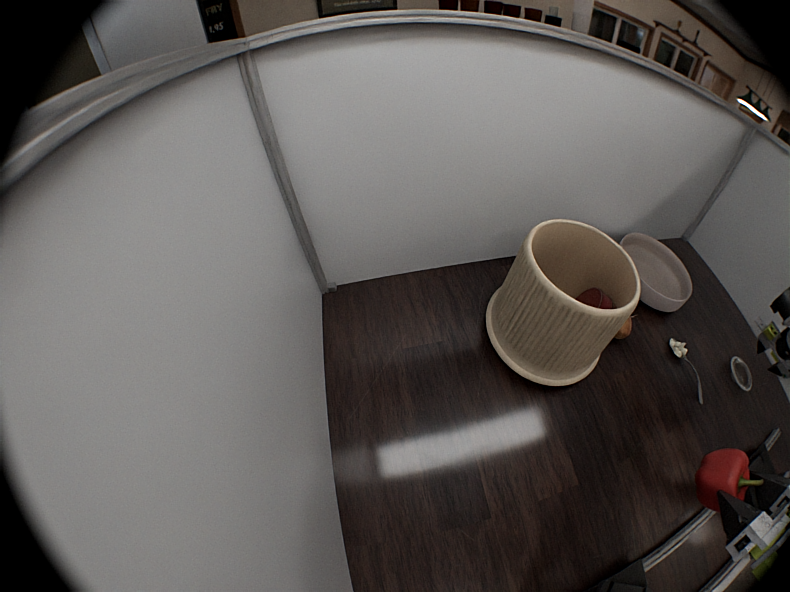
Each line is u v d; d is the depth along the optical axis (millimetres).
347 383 563
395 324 641
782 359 292
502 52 327
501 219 638
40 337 55
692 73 2676
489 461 467
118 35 226
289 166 432
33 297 52
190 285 183
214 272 222
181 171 170
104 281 97
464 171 516
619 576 290
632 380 532
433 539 393
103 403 85
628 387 524
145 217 132
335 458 477
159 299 144
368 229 590
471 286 698
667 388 510
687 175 569
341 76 330
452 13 260
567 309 372
